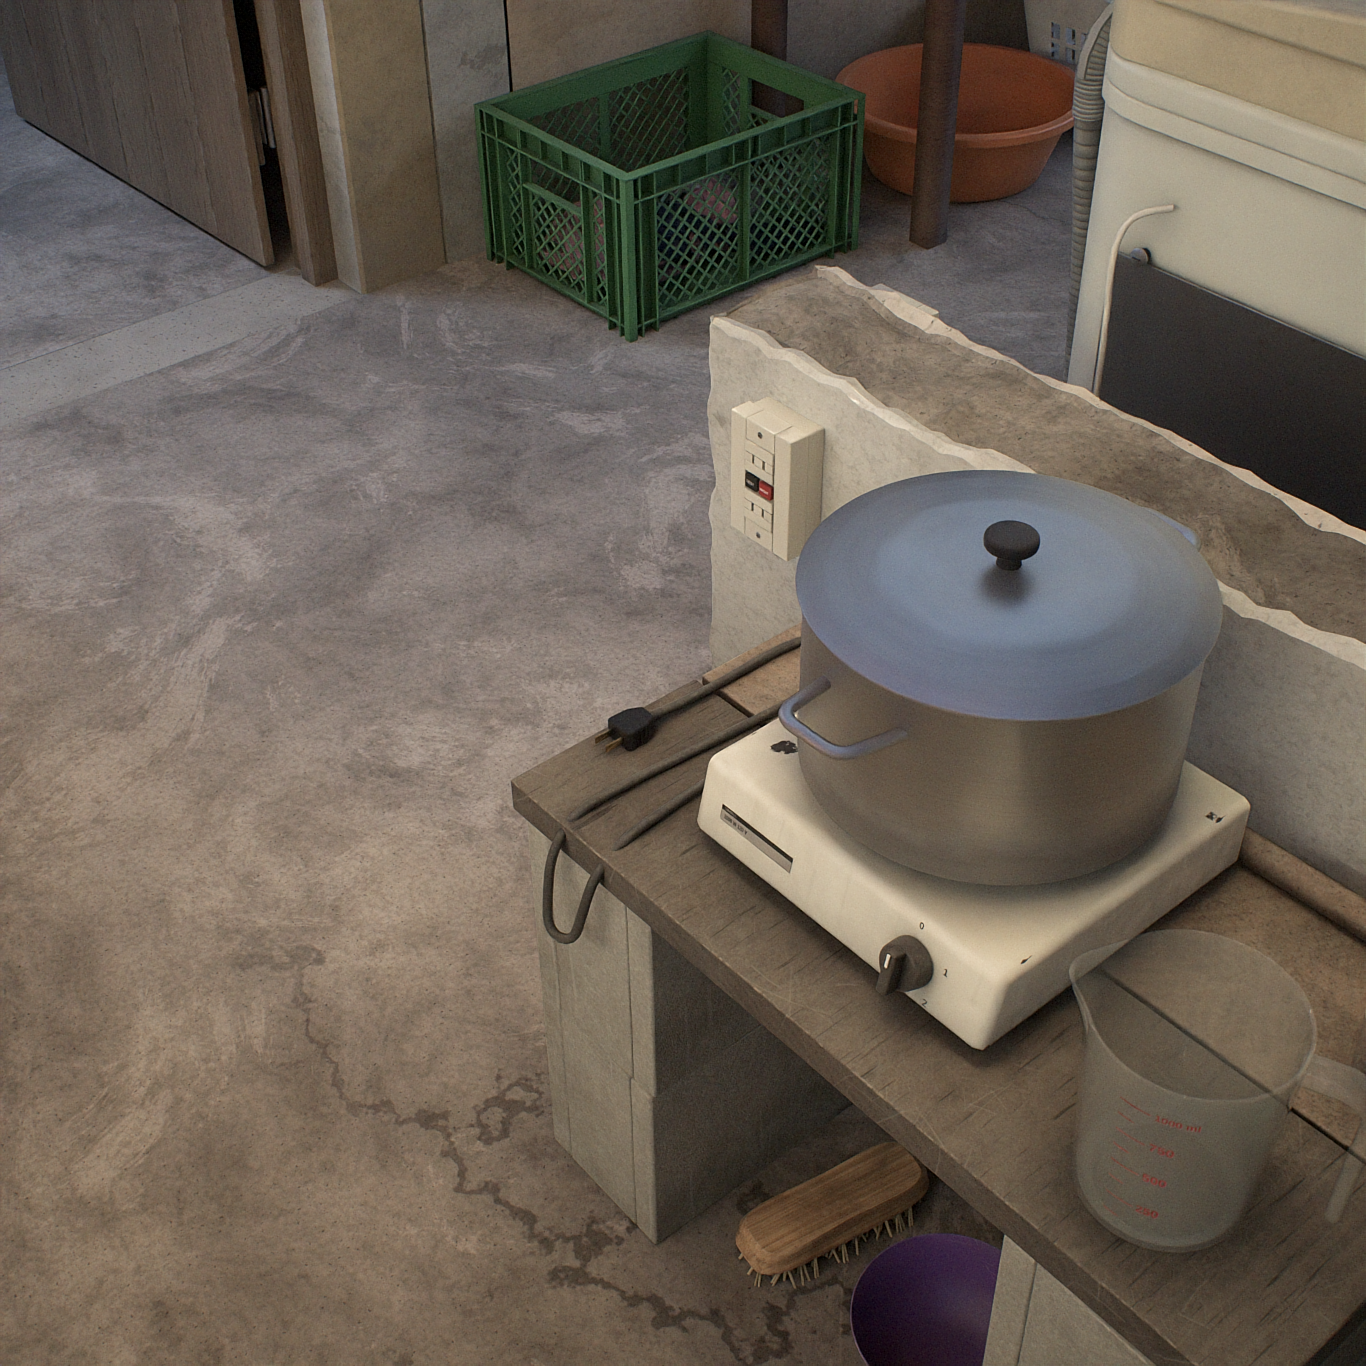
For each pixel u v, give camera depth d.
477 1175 1.569
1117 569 1.133
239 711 2.050
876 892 1.161
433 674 2.097
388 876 1.847
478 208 2.878
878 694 1.081
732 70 2.943
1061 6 3.161
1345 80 1.345
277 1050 1.677
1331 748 1.224
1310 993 1.180
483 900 1.820
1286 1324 0.999
